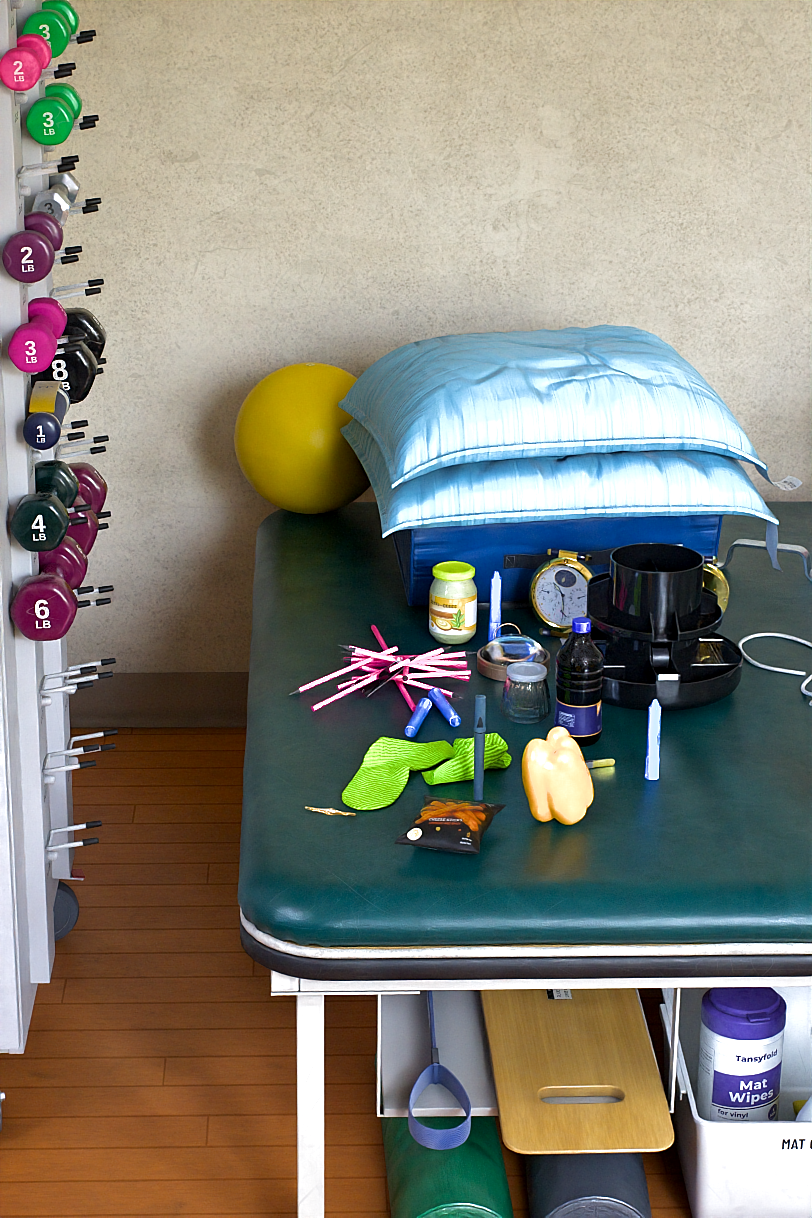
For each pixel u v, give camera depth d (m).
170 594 4.448
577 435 3.513
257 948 2.816
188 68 4.131
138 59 4.123
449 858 2.858
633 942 2.787
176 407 4.330
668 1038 3.150
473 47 4.137
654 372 3.564
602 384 3.533
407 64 4.143
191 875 3.953
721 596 3.513
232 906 3.853
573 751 2.908
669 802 3.016
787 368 4.349
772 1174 2.995
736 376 4.350
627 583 3.283
